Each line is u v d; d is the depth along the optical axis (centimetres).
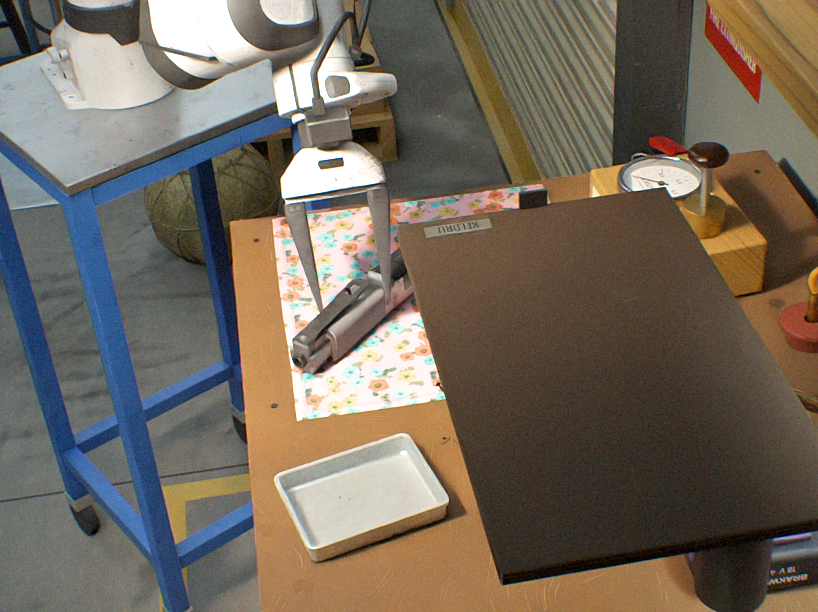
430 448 129.8
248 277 155.0
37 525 246.7
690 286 101.3
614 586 114.4
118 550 240.3
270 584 117.1
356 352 142.4
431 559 118.2
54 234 326.5
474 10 372.9
